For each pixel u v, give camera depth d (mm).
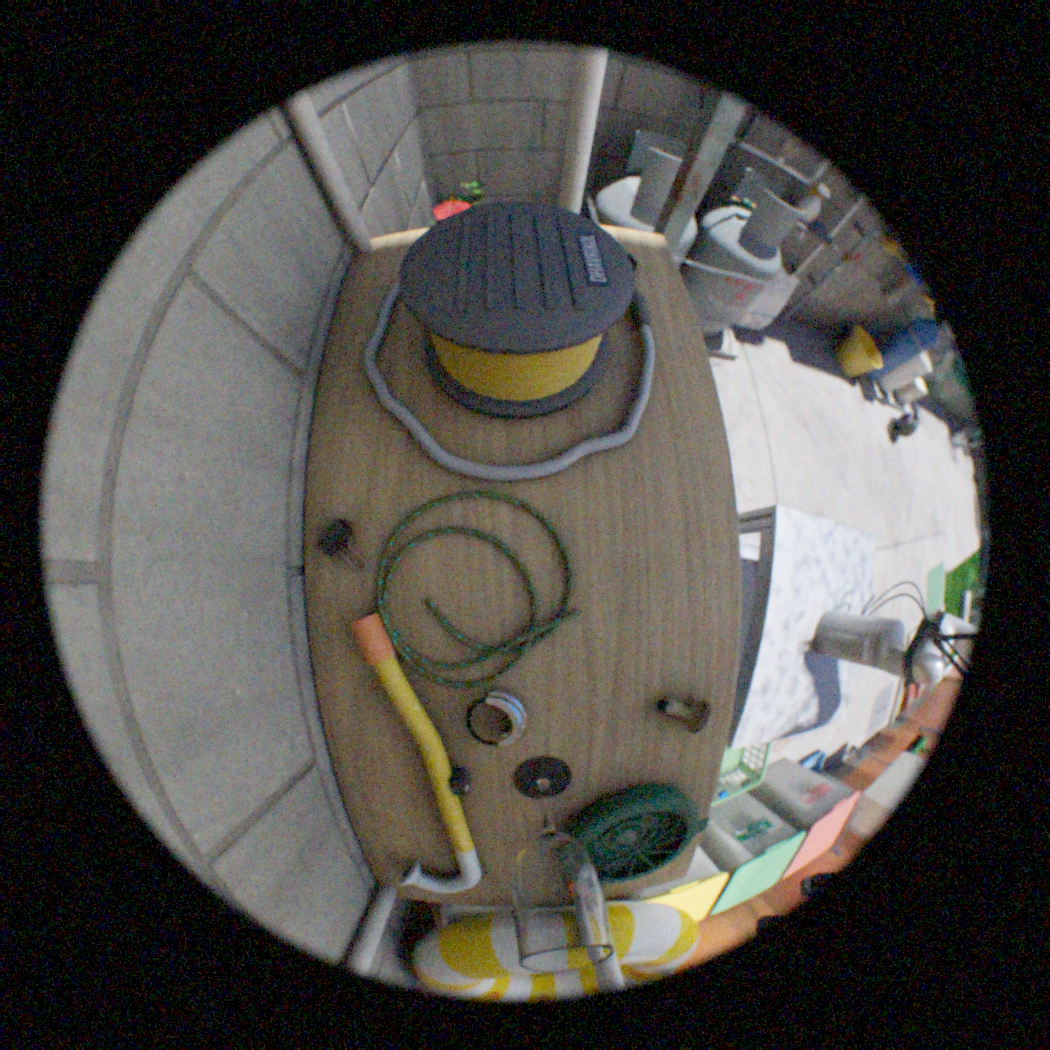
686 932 166
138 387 96
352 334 324
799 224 527
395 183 421
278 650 242
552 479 307
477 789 276
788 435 1127
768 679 463
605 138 523
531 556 300
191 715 122
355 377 318
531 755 281
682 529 303
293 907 103
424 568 299
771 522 508
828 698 453
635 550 301
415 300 201
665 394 317
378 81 171
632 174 589
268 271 193
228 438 192
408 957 193
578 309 199
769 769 934
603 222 696
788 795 703
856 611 472
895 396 1099
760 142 330
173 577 135
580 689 288
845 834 440
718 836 666
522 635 283
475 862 247
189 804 83
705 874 501
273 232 178
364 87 157
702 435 312
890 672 260
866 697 991
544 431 311
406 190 490
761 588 510
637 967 149
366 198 338
